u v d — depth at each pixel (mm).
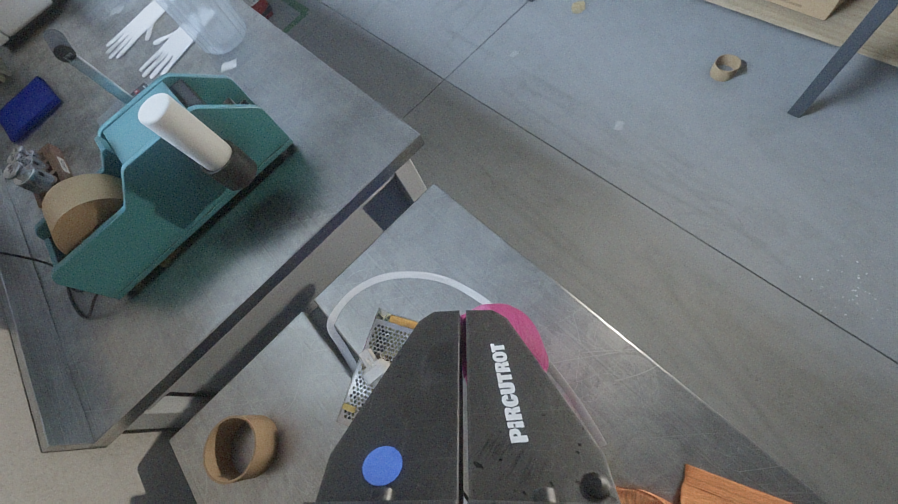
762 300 1135
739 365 1090
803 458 984
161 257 664
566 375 495
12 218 817
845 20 1228
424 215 635
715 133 1360
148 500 590
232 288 624
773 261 1166
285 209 659
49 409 565
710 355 1116
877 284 1082
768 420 1029
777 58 1409
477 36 1818
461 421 122
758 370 1075
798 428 1008
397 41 1940
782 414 1026
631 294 1229
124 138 570
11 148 942
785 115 1323
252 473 515
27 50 1119
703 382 1095
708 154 1338
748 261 1183
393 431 106
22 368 589
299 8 2250
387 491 87
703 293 1180
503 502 82
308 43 2108
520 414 107
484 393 114
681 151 1365
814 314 1092
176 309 636
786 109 1330
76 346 658
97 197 570
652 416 456
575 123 1513
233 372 809
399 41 1936
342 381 563
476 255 586
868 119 1253
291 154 704
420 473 96
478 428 105
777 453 999
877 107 1260
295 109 747
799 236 1174
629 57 1567
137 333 637
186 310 630
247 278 624
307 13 2213
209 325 608
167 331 624
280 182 685
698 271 1206
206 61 880
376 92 1842
